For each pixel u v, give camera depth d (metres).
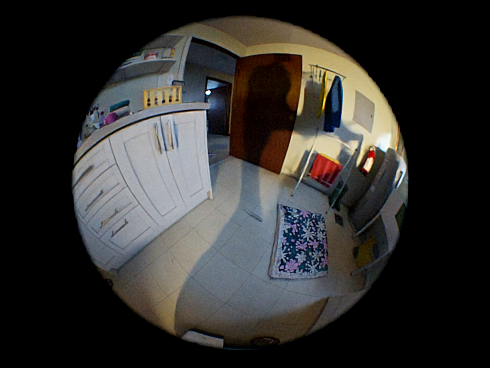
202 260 0.549
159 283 0.283
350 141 0.694
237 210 0.966
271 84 0.858
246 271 0.518
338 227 0.758
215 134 3.717
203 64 1.116
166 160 0.464
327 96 0.545
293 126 1.054
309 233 0.732
